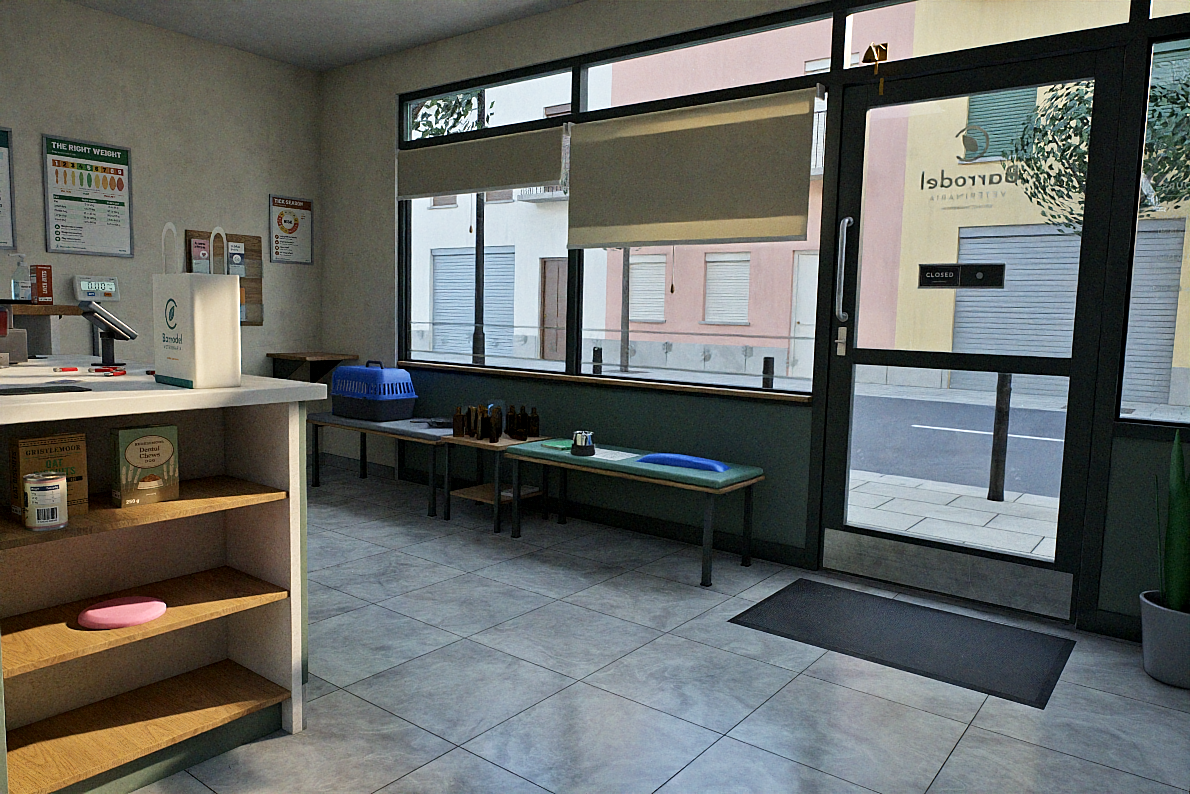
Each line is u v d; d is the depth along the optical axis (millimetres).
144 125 4714
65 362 2649
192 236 4970
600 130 4130
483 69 4645
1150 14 2791
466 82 4769
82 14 4420
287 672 2149
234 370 1990
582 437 3809
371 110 5269
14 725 1922
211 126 5020
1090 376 2959
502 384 4765
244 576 2214
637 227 4018
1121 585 2945
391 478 5370
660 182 3924
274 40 4920
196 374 1923
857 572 3534
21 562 1907
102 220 4574
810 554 3653
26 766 1768
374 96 5242
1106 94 2875
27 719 1943
